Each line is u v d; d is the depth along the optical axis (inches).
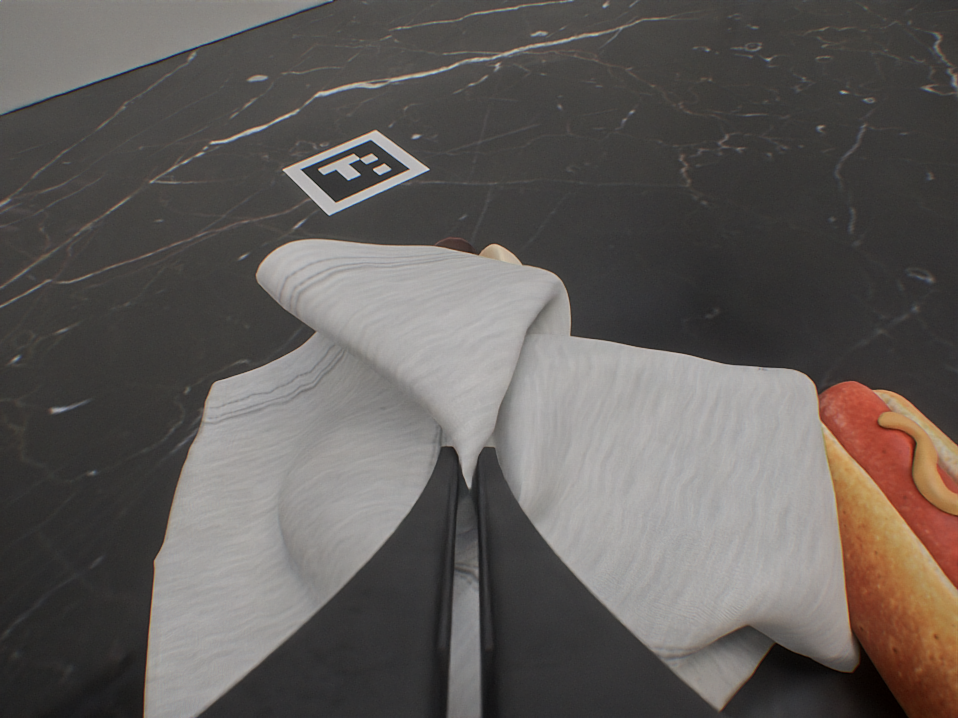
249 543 9.41
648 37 20.17
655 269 12.80
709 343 11.34
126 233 15.72
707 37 19.73
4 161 19.09
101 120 20.30
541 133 16.85
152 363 12.50
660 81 18.11
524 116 17.56
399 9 24.14
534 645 3.37
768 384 7.38
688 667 7.15
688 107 16.97
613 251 13.31
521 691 3.03
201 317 13.27
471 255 9.22
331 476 7.73
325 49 22.26
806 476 6.77
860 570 7.17
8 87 21.12
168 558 9.38
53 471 10.95
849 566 7.29
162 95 21.10
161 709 7.98
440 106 18.48
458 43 21.40
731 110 16.64
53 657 8.76
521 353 7.71
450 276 8.18
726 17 20.58
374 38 22.47
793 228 13.21
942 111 15.59
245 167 17.29
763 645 7.62
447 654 3.56
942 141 14.74
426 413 7.74
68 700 8.35
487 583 4.05
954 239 12.48
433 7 23.91
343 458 7.90
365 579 4.00
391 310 7.35
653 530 6.84
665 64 18.79
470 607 6.32
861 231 12.92
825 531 6.59
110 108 20.85
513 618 3.62
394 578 4.02
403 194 15.58
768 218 13.51
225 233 15.26
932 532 6.90
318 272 7.87
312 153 17.41
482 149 16.62
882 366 10.61
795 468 6.79
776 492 6.66
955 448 7.57
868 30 18.93
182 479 10.30
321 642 3.36
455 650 6.14
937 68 17.01
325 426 9.24
